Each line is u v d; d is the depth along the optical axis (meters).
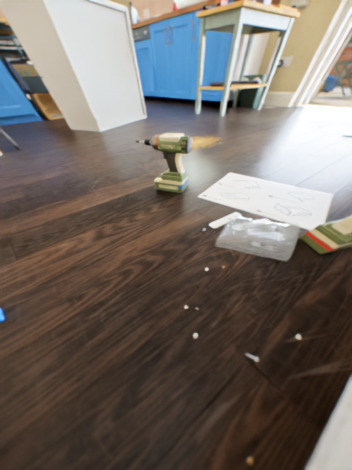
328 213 0.518
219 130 1.285
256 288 0.346
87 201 0.602
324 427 0.210
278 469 0.188
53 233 0.483
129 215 0.536
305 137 1.099
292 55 1.722
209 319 0.305
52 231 0.489
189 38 1.799
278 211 0.531
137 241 0.451
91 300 0.336
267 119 1.529
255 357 0.262
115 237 0.465
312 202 0.562
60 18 0.879
